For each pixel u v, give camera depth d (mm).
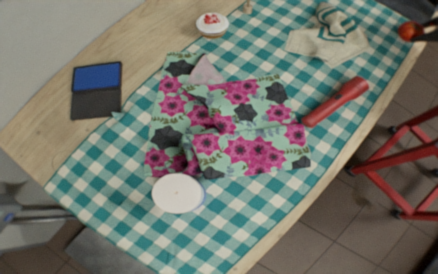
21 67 567
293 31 689
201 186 533
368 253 1378
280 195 593
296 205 587
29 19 491
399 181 1482
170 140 623
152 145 620
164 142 621
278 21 707
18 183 849
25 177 865
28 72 596
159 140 622
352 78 628
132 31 701
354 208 1447
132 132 629
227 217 582
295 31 688
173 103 645
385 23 713
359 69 671
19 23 478
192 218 581
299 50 682
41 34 548
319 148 619
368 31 703
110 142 622
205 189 597
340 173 1498
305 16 713
